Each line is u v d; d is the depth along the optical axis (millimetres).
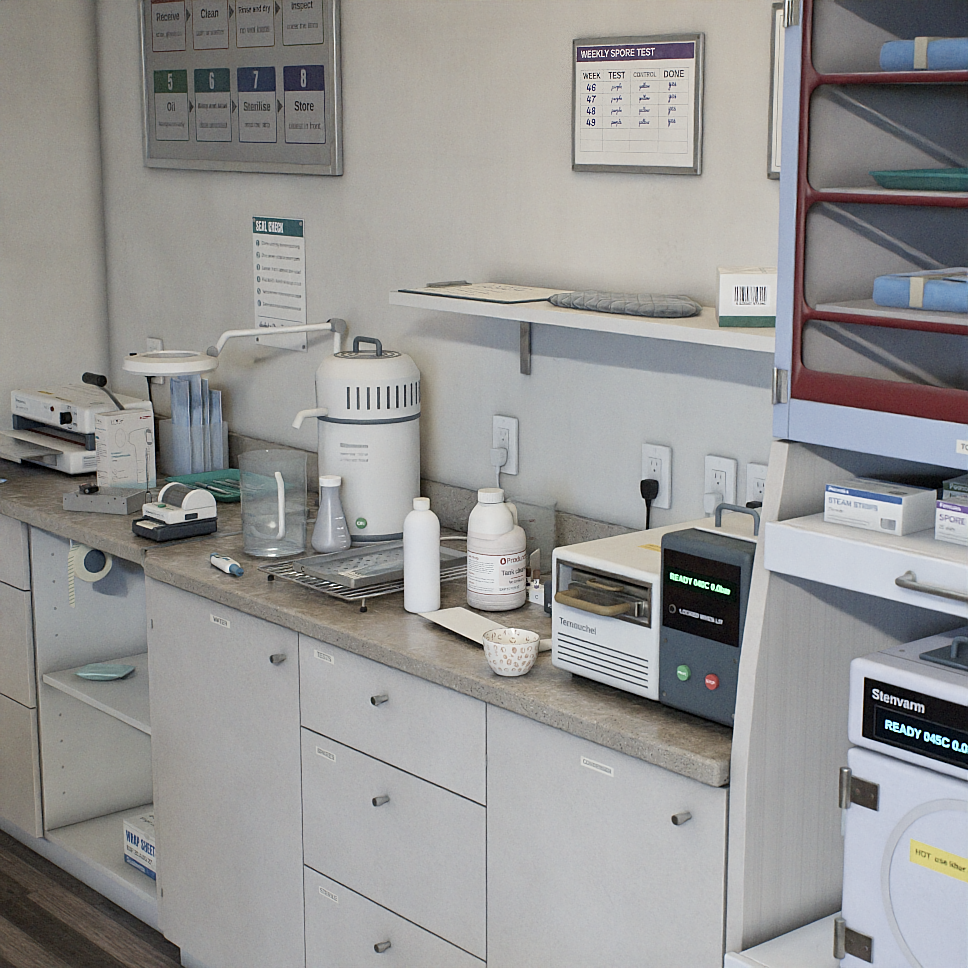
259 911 3531
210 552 3710
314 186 4172
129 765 4490
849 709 2363
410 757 3087
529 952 2906
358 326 4110
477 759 2946
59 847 4444
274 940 3502
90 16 4825
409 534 3225
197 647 3586
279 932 3484
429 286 3606
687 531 2664
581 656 2827
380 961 3233
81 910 4219
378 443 3717
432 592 3245
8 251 4778
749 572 2538
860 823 2371
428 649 3037
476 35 3680
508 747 2882
